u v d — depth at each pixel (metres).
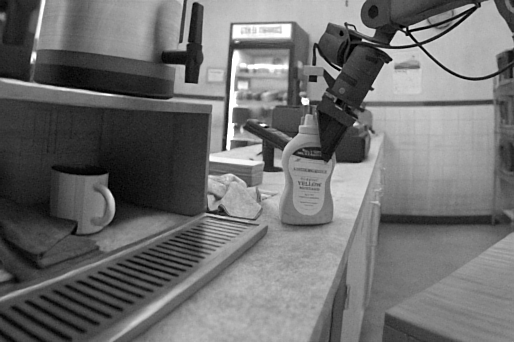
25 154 0.525
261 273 0.390
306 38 4.133
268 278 0.377
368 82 0.643
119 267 0.341
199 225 0.523
